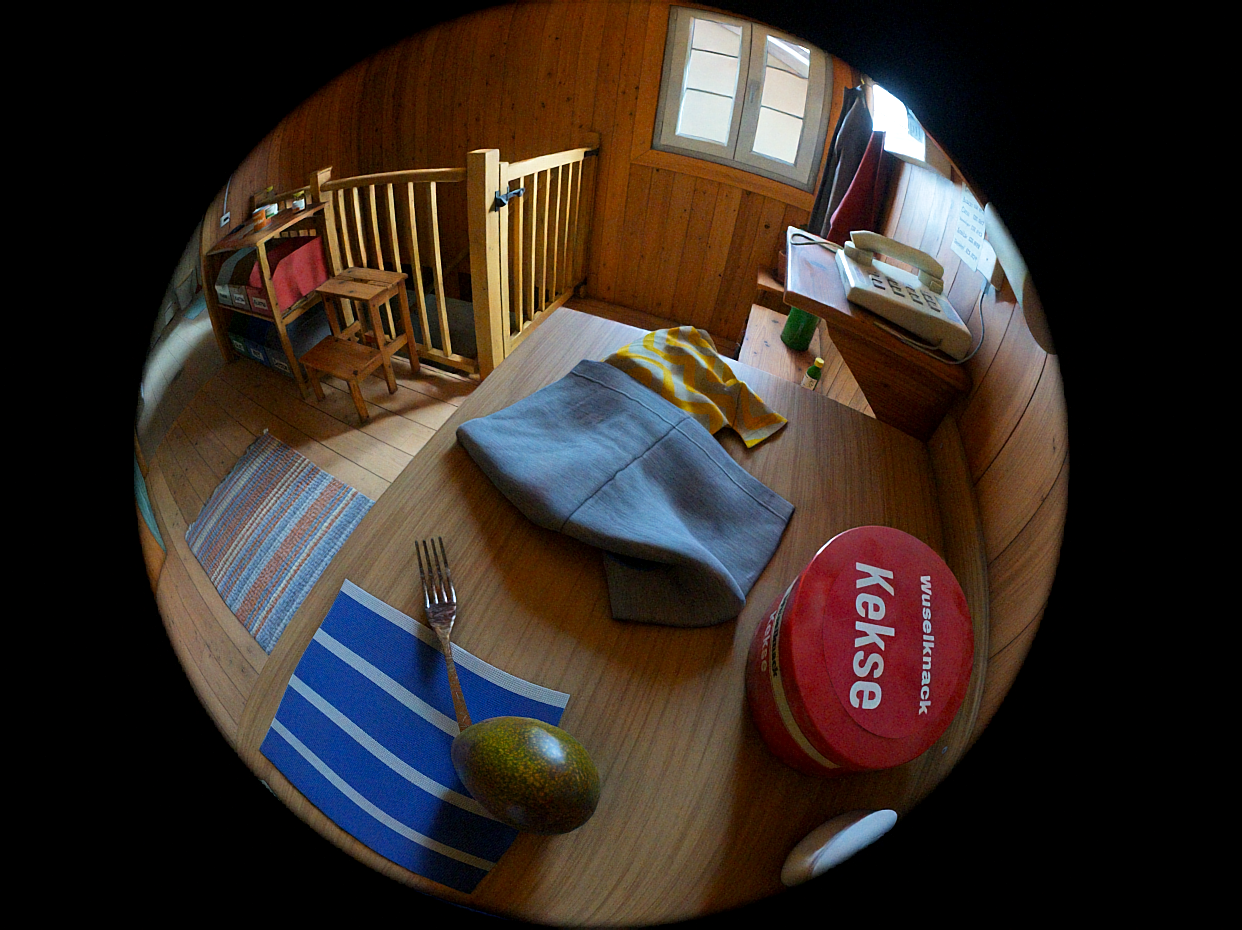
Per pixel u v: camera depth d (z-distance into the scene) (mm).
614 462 366
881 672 202
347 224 2371
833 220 999
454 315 2900
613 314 2302
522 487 344
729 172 1583
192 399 1637
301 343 1583
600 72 1384
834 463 431
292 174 1613
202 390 1696
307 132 1450
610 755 236
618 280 2261
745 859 174
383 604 287
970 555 303
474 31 1202
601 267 2240
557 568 328
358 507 1350
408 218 1306
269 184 1469
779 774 224
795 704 202
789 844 178
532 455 379
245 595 1037
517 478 352
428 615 282
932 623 223
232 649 893
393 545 324
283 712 207
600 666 280
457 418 424
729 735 247
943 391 441
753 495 386
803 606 236
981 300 352
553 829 155
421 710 240
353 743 210
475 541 336
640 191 1837
